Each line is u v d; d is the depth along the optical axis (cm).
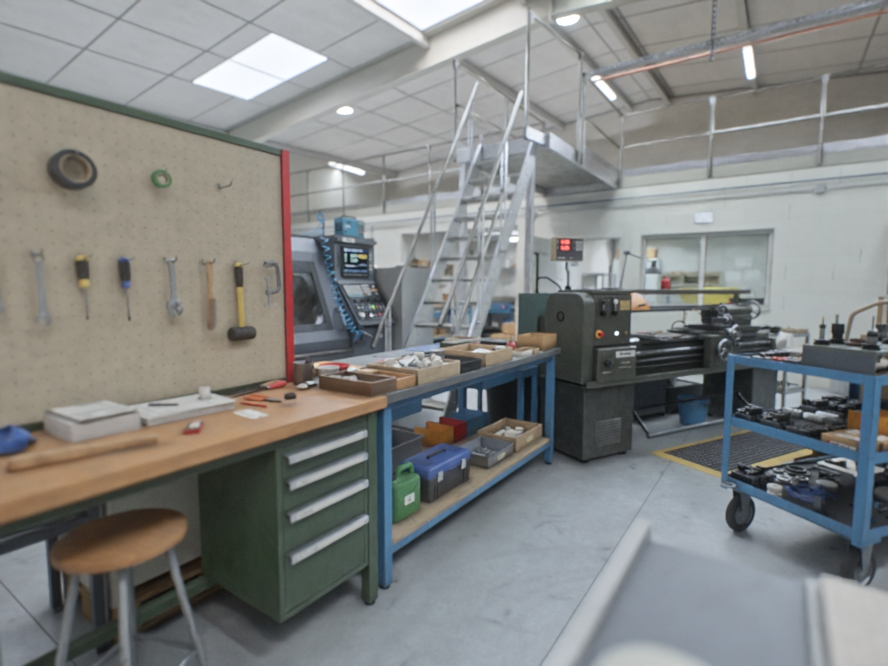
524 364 311.6
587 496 303.0
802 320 641.8
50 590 195.7
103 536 135.9
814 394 597.9
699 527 264.6
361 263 504.5
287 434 155.5
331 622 188.6
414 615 192.8
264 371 214.5
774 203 649.8
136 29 678.8
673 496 303.7
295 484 159.7
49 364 151.2
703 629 76.1
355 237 497.8
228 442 138.7
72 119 152.6
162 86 850.5
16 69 755.5
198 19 668.0
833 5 680.7
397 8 683.5
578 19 753.0
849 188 605.8
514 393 421.6
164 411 158.6
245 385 206.2
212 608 196.7
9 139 140.7
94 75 793.4
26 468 115.6
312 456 168.8
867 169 595.1
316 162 1335.8
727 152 1042.0
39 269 143.8
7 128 140.2
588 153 638.2
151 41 710.7
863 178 597.8
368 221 1062.9
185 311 184.6
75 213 154.6
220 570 181.0
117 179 163.7
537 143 535.8
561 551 239.8
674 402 414.7
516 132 1270.4
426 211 508.8
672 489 314.2
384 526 205.5
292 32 719.2
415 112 1071.3
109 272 163.2
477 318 461.6
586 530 260.7
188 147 182.3
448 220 944.8
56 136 149.6
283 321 221.3
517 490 311.5
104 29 672.7
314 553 172.0
